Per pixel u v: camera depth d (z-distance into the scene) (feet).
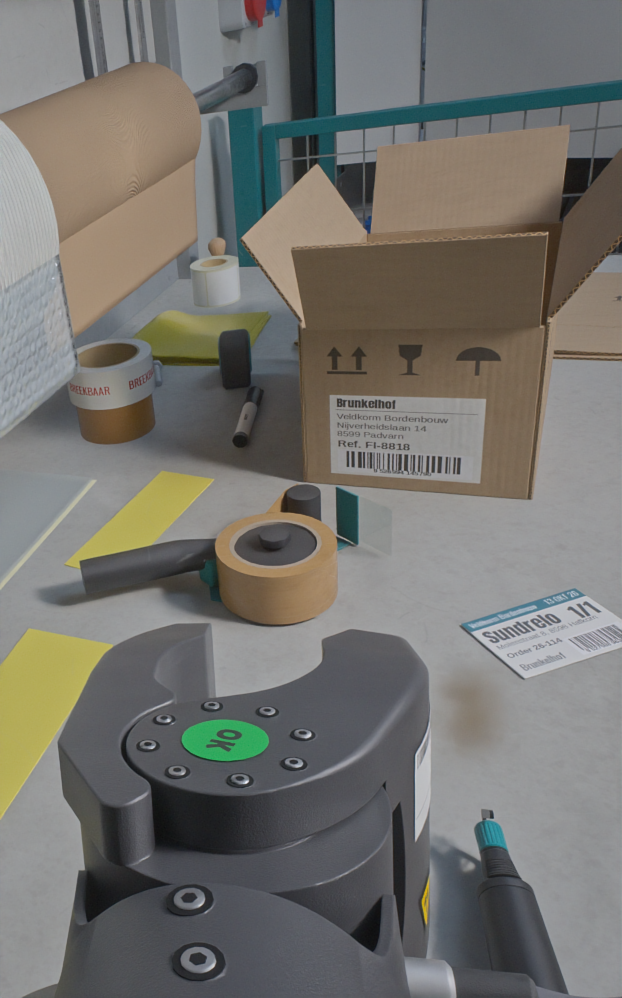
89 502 3.224
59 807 2.043
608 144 5.239
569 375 3.295
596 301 3.730
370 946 0.554
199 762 0.590
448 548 2.564
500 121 5.675
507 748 1.926
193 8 5.272
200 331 4.401
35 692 2.393
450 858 1.733
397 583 2.477
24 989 1.683
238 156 5.525
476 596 2.364
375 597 2.445
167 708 0.672
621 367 3.266
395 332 2.623
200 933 0.473
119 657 0.781
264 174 5.536
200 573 2.646
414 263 2.401
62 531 3.089
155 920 0.495
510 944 1.457
